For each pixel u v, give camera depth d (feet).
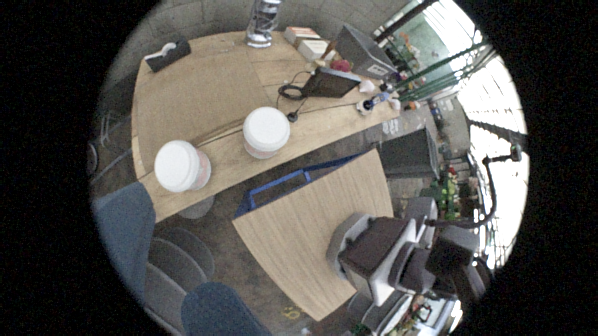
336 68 1.378
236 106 0.909
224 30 1.730
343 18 2.492
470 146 17.119
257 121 0.655
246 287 2.538
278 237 0.856
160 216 0.523
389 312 1.798
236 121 0.903
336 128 1.380
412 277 0.440
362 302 2.749
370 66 1.631
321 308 0.870
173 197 0.613
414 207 4.964
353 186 1.251
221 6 1.011
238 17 1.548
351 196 1.222
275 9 0.667
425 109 18.630
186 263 1.315
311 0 1.643
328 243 1.033
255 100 0.987
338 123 1.407
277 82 1.134
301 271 0.877
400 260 0.570
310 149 1.191
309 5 1.819
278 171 3.651
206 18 1.101
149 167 0.514
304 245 0.933
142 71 0.398
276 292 2.886
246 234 0.759
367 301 2.677
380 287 0.523
